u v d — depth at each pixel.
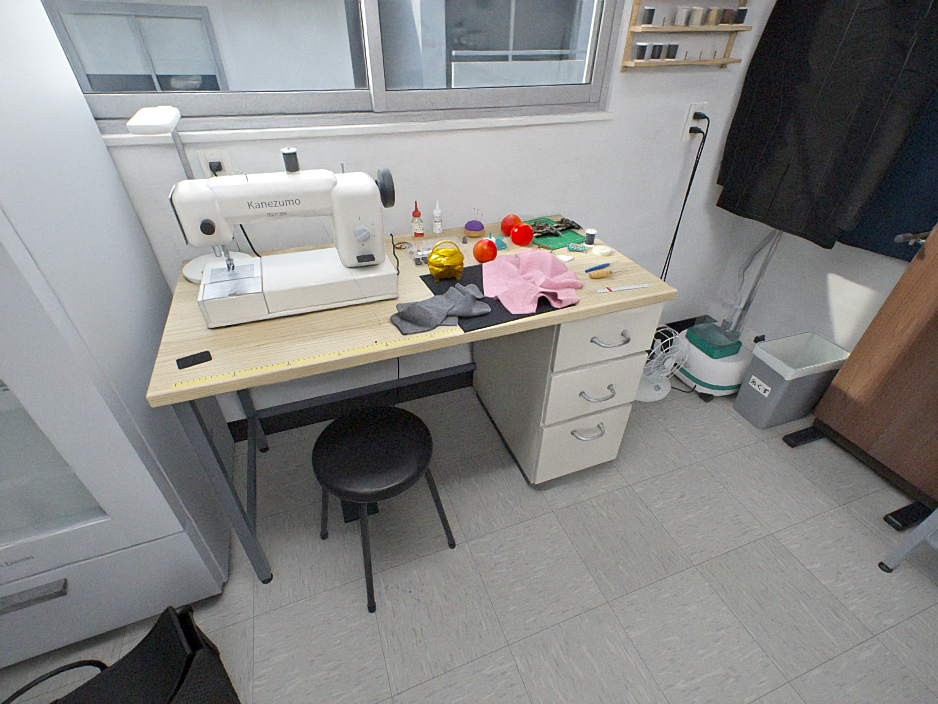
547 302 1.154
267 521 1.497
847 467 1.722
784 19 1.482
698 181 1.873
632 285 1.232
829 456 1.763
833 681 1.172
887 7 1.247
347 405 1.862
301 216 1.010
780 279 1.993
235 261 1.131
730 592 1.339
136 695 0.939
